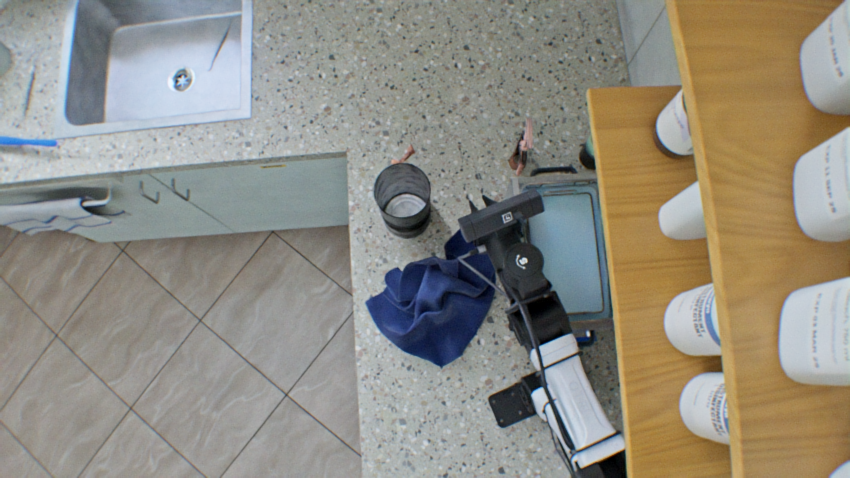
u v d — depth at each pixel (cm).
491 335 127.1
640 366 80.4
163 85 158.7
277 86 137.9
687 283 82.3
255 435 211.3
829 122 52.7
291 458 209.7
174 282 221.6
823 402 48.2
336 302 219.2
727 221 51.2
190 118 136.8
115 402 214.0
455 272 125.6
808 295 46.1
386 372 126.1
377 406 124.9
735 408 48.6
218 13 161.5
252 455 210.0
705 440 78.4
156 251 223.8
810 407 48.2
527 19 139.8
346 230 223.8
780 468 47.4
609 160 85.6
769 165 52.1
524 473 121.9
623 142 86.0
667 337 81.0
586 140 134.2
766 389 48.6
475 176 133.2
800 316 46.2
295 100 137.2
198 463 209.8
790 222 51.1
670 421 79.0
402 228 120.7
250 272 221.7
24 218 142.9
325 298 219.5
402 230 122.5
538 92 136.4
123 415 213.1
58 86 139.3
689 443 78.4
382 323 126.2
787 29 54.5
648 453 78.3
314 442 210.6
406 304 127.1
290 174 154.4
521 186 113.2
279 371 215.2
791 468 47.3
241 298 220.1
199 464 209.7
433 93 136.8
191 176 149.8
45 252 224.7
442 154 134.2
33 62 140.3
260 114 136.8
